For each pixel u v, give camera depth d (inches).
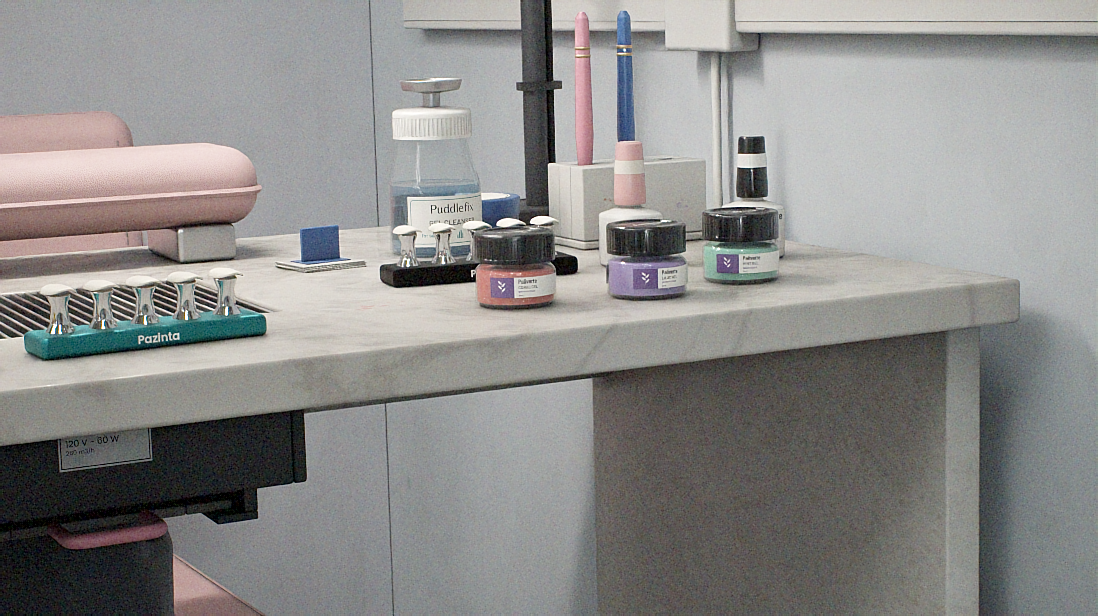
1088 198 46.43
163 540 47.24
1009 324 49.24
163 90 78.64
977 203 49.87
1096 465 47.01
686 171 55.40
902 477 49.93
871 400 50.76
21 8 75.87
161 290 49.26
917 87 51.52
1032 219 48.16
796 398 53.70
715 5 57.25
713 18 57.41
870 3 51.43
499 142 72.85
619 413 62.30
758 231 47.18
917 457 49.33
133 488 44.03
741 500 56.57
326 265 51.68
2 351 41.04
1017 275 48.82
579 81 54.58
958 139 50.29
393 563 85.37
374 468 84.56
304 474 45.77
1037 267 48.16
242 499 45.65
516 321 43.01
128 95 78.06
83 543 42.92
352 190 82.64
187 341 41.23
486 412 75.91
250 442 45.10
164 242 54.78
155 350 40.67
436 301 46.09
